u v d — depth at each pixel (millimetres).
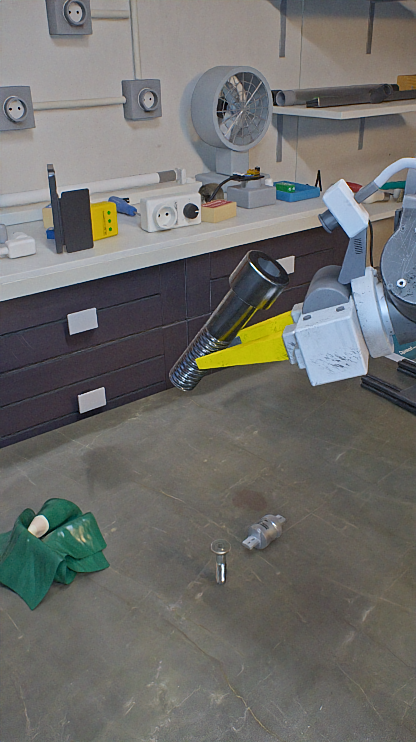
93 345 1222
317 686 585
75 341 1192
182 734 546
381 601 673
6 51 1337
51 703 575
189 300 1323
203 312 1358
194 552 743
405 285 400
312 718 557
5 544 755
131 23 1476
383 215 1809
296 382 1113
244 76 1595
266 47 1724
